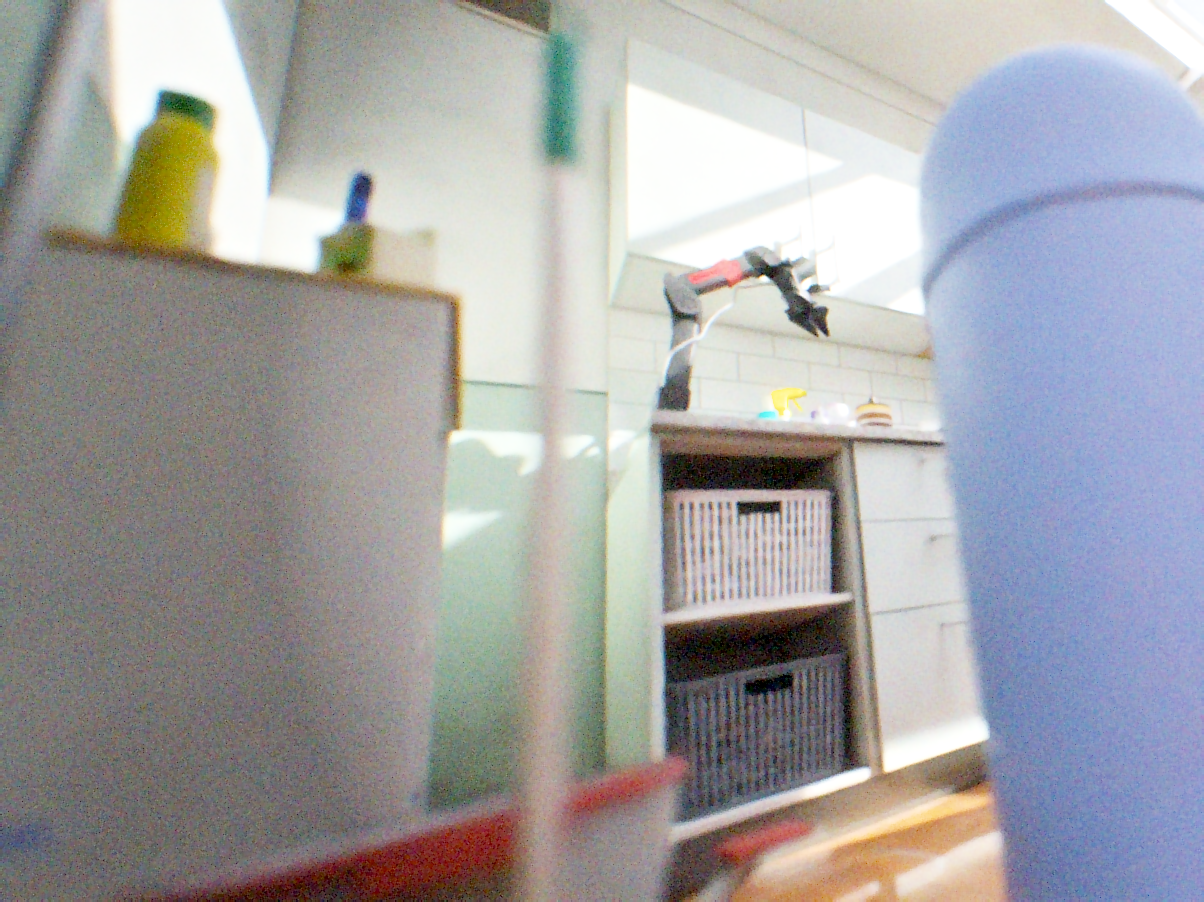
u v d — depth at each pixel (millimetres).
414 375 767
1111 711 529
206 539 627
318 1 1533
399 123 1565
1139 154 677
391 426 740
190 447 638
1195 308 638
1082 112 677
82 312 619
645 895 490
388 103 1563
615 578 1460
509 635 1411
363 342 746
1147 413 589
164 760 573
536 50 1834
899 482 1577
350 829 630
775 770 1255
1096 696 535
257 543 647
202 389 654
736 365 1929
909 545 1542
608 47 1980
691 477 1542
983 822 1156
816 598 1383
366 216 912
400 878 355
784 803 1213
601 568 1560
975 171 686
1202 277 656
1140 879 497
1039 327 620
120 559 590
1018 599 586
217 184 755
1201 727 518
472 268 1573
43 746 537
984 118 693
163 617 596
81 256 629
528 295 1635
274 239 1357
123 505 601
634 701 1232
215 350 668
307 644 649
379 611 689
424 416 762
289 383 696
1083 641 548
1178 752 513
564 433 412
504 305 1594
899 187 2240
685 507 1284
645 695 1159
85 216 764
